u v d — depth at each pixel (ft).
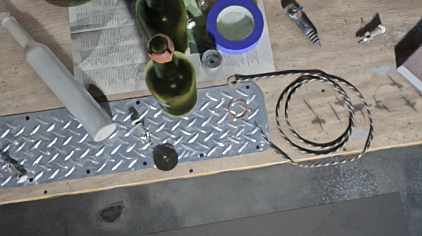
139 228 5.061
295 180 5.151
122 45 2.539
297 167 5.183
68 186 2.376
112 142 2.418
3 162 2.361
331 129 2.422
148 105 2.457
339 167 5.176
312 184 5.139
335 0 2.582
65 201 5.136
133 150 2.407
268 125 2.426
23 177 2.328
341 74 2.487
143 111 2.452
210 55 2.420
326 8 2.573
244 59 2.512
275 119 2.438
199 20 2.565
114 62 2.518
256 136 2.414
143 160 2.395
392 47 2.517
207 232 5.031
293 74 2.477
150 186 5.160
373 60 2.502
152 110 2.453
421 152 5.201
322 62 2.504
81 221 5.086
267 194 5.123
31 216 5.105
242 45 2.445
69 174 2.384
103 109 2.458
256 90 2.469
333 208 5.071
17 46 2.549
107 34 2.555
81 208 5.117
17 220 5.098
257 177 5.165
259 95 2.463
